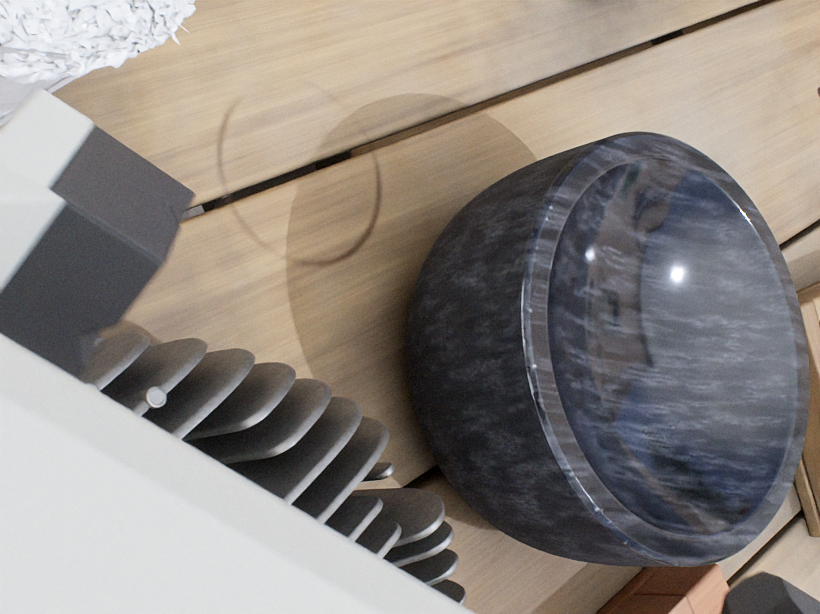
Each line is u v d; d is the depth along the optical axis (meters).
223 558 0.051
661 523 0.398
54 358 0.091
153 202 0.093
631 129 0.541
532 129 0.498
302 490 0.300
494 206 0.403
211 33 0.404
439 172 0.461
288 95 0.420
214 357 0.337
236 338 0.392
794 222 0.615
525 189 0.398
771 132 0.614
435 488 0.436
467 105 0.478
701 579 0.471
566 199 0.387
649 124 0.550
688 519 0.411
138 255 0.087
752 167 0.598
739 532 0.419
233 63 0.407
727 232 0.452
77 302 0.089
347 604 0.054
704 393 0.451
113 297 0.089
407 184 0.449
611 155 0.405
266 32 0.418
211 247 0.391
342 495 0.306
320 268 0.418
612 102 0.535
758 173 0.601
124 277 0.088
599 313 0.430
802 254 0.615
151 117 0.384
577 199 0.391
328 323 0.416
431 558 0.351
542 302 0.373
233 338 0.391
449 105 0.470
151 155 0.382
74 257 0.087
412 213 0.449
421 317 0.408
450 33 0.476
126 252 0.087
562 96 0.514
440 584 0.354
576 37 0.526
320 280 0.417
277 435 0.311
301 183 0.418
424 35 0.467
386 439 0.325
